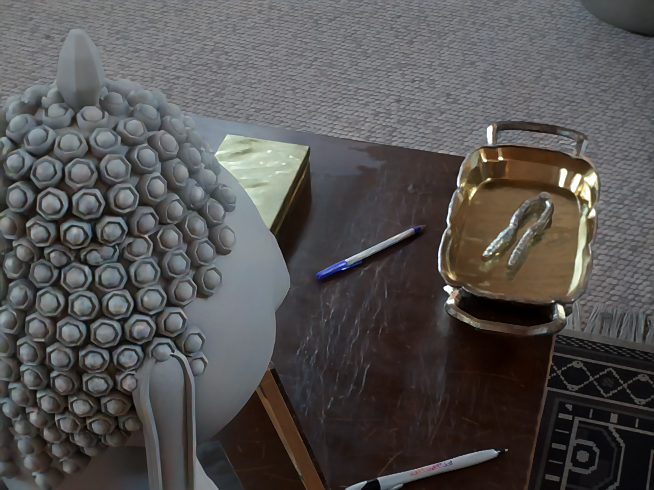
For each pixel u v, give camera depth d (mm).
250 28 2434
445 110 2214
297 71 2308
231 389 669
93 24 2427
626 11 2380
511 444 1090
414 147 2116
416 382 1148
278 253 732
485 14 2511
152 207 622
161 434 647
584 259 1236
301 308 1226
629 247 1913
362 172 1416
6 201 608
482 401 1131
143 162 614
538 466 1544
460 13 2511
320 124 2165
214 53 2352
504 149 1382
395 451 1079
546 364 1173
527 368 1168
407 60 2353
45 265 614
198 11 2484
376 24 2463
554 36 2446
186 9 2489
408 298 1243
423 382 1148
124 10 2477
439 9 2522
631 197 2019
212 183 650
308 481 991
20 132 617
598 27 2481
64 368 621
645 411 1625
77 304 610
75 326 614
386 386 1143
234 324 650
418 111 2209
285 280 742
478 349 1186
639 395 1648
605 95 2272
